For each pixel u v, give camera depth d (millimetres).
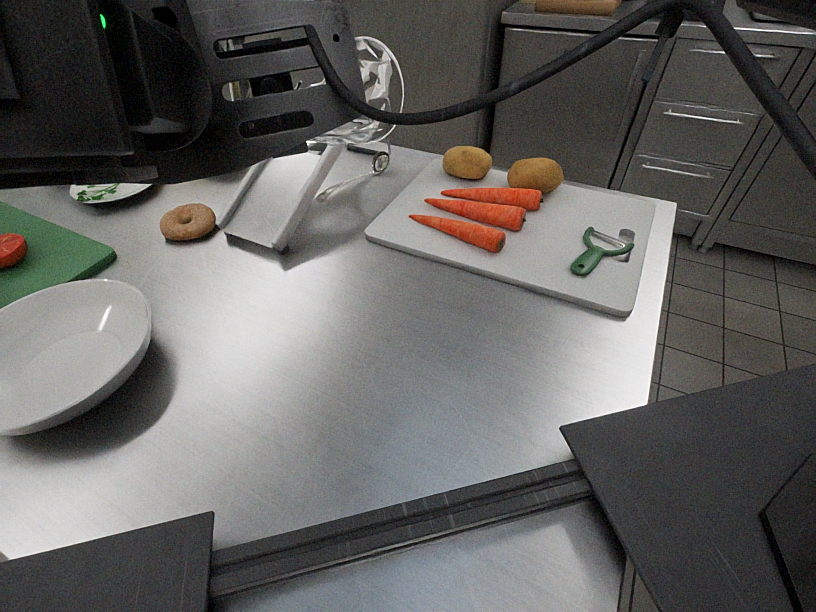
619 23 134
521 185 701
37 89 68
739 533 326
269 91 192
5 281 609
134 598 310
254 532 373
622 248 598
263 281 608
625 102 1691
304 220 714
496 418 442
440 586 339
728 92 1573
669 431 386
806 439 376
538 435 427
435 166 803
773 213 1757
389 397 465
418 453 418
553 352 500
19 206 781
